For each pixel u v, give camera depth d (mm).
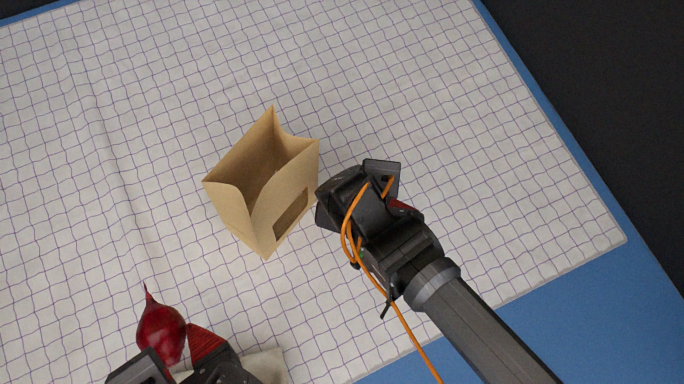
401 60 981
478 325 445
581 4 793
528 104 955
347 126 929
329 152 910
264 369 779
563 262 853
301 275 833
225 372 436
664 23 673
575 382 789
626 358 804
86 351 782
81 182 877
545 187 899
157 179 883
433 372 479
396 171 628
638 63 737
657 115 742
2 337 787
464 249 856
